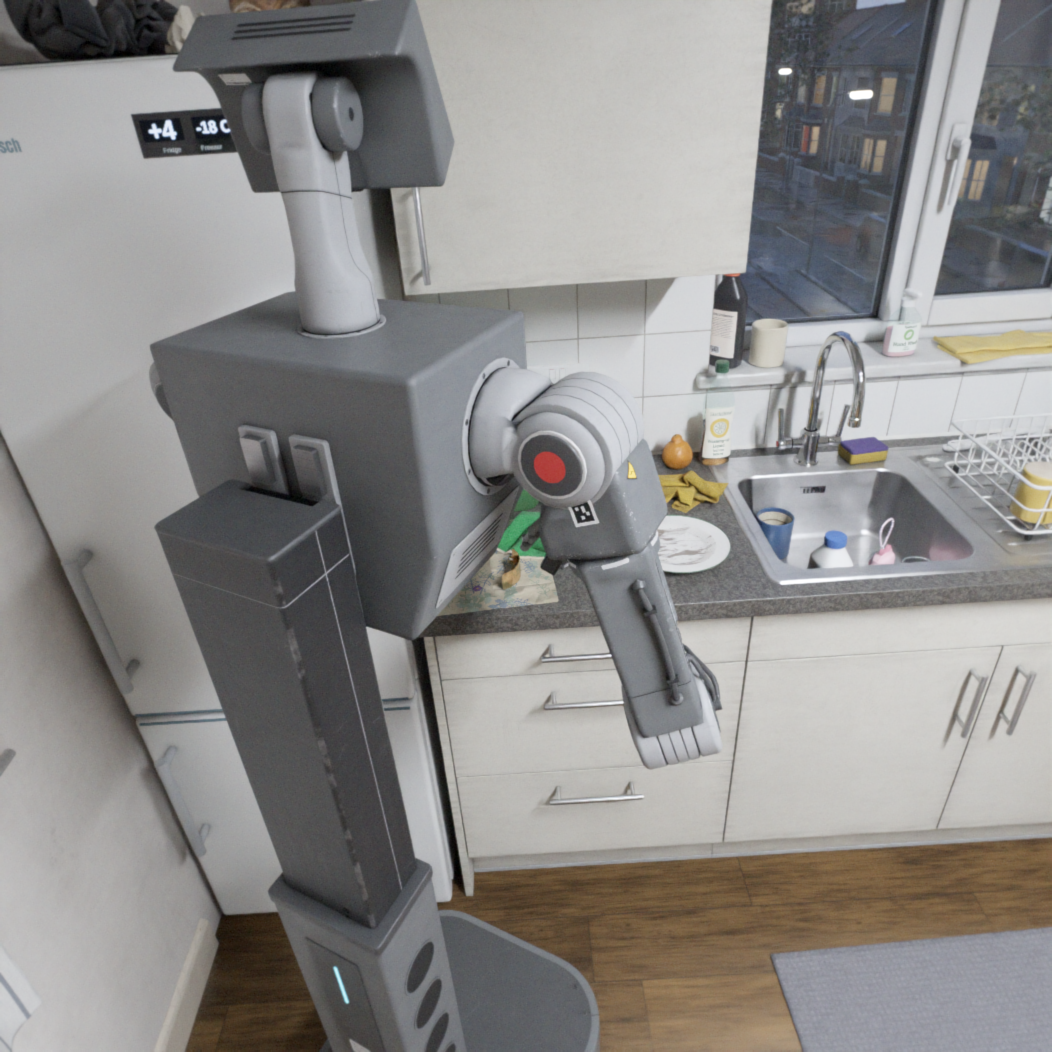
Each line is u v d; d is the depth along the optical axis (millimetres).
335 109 573
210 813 1592
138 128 921
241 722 732
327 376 596
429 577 661
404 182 667
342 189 635
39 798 1202
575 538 664
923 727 1572
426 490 610
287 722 689
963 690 1519
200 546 609
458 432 635
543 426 611
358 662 707
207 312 1041
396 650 1370
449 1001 1039
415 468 601
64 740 1274
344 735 710
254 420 663
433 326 672
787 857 1878
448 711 1510
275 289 1027
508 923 1776
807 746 1593
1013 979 1602
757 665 1468
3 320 1039
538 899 1822
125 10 1079
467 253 1276
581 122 1178
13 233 980
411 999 926
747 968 1658
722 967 1663
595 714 1526
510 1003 1381
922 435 1829
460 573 735
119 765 1435
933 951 1659
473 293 1623
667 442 1823
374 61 582
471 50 1124
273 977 1701
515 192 1228
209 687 1405
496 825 1701
